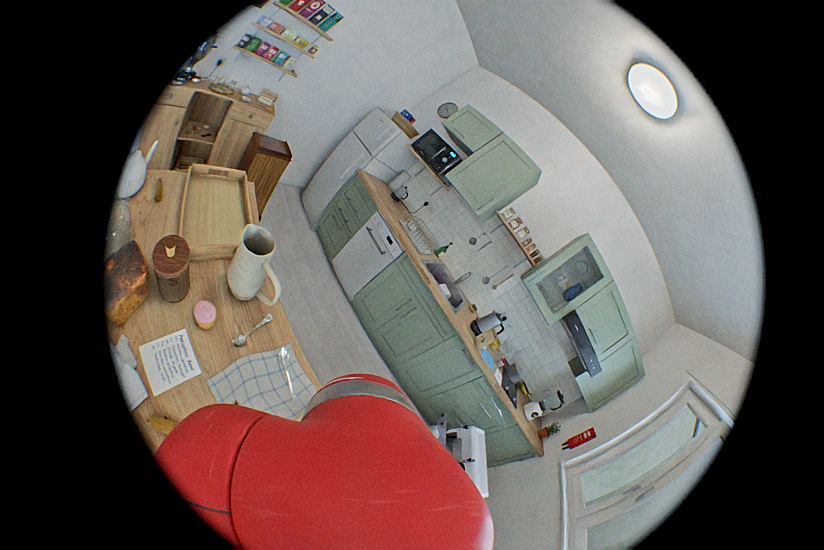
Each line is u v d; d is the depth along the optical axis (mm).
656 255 1207
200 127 476
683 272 842
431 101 1930
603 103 749
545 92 1234
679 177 506
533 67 1021
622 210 1353
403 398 102
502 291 1896
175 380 119
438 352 1550
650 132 535
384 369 1784
